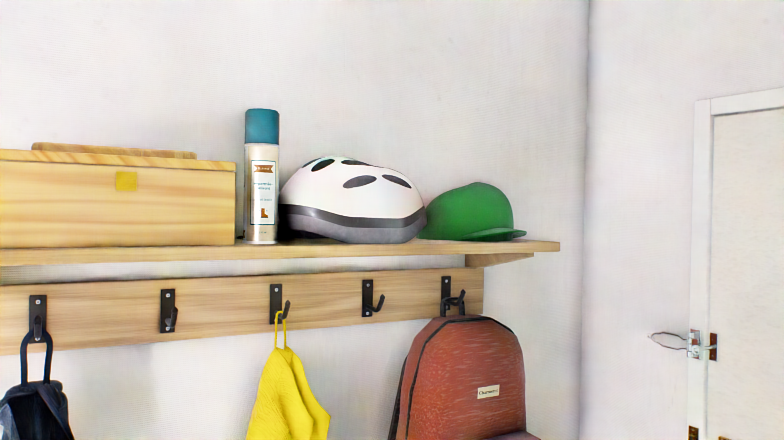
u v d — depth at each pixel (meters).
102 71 0.943
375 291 1.165
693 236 1.214
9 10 0.881
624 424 1.359
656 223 1.295
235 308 1.032
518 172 1.361
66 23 0.918
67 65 0.919
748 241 1.128
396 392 1.215
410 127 1.220
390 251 0.930
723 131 1.171
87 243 0.740
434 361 1.096
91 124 0.937
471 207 1.070
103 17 0.942
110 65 0.948
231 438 1.053
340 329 1.152
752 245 1.122
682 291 1.241
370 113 1.175
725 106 1.160
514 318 1.363
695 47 1.222
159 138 0.986
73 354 0.931
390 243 0.940
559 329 1.432
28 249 0.698
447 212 1.080
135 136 0.968
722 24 1.174
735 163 1.151
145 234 0.775
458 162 1.279
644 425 1.315
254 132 0.881
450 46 1.264
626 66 1.365
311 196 0.920
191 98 1.009
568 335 1.447
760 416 1.106
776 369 1.083
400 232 0.953
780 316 1.078
